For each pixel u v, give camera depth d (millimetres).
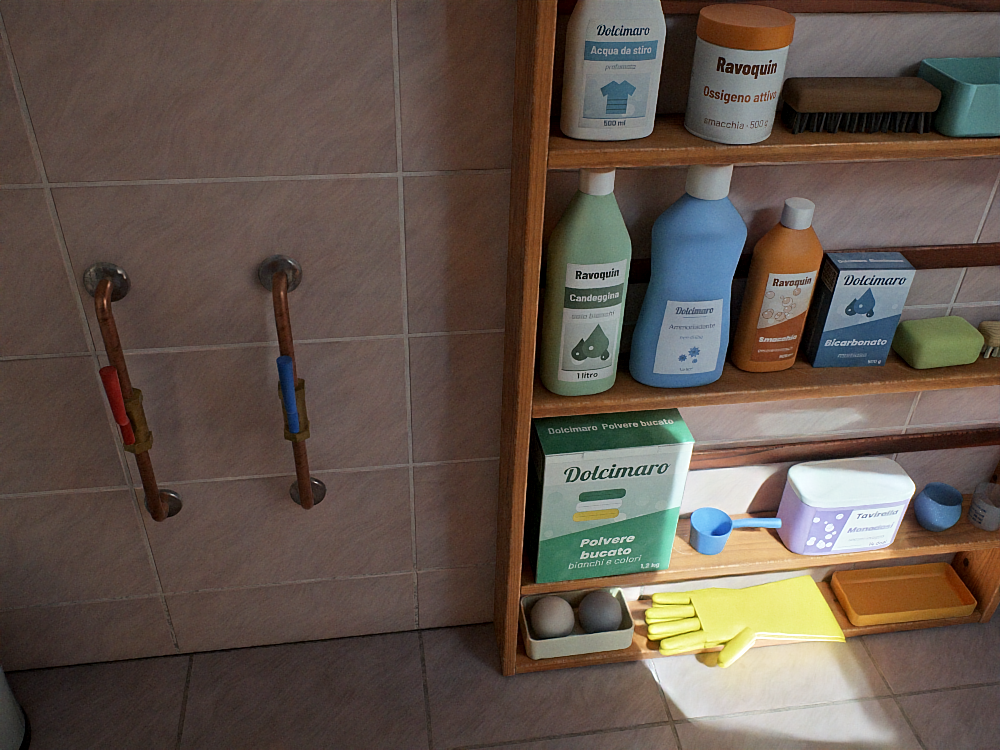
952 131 897
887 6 900
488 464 1188
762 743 1225
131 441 997
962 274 1125
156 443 1087
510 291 1001
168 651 1304
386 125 903
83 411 1045
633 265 1032
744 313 1050
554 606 1292
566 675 1304
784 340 1056
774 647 1355
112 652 1288
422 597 1320
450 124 912
